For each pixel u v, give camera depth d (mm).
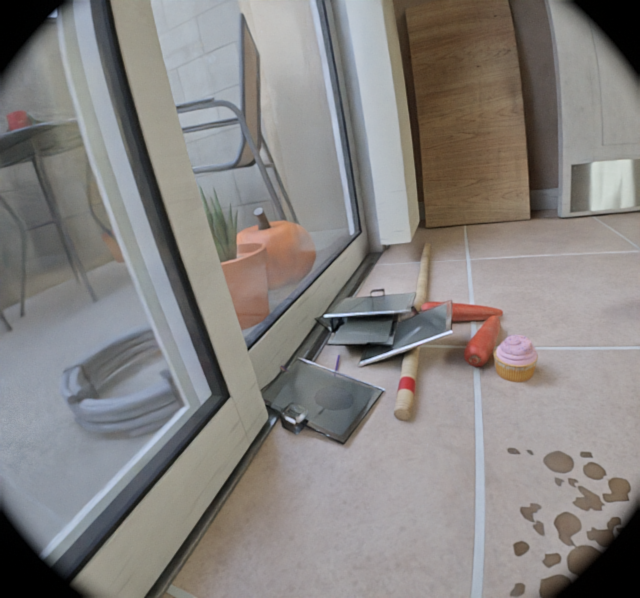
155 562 293
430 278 897
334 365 607
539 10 1065
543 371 480
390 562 287
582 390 426
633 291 622
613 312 574
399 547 299
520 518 295
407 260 1070
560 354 506
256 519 354
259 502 375
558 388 441
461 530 300
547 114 1216
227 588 286
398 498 348
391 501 347
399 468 384
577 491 302
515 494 320
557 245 943
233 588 286
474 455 377
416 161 1478
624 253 798
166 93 331
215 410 395
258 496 383
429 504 334
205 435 374
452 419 437
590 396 412
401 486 361
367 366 585
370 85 844
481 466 363
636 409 368
